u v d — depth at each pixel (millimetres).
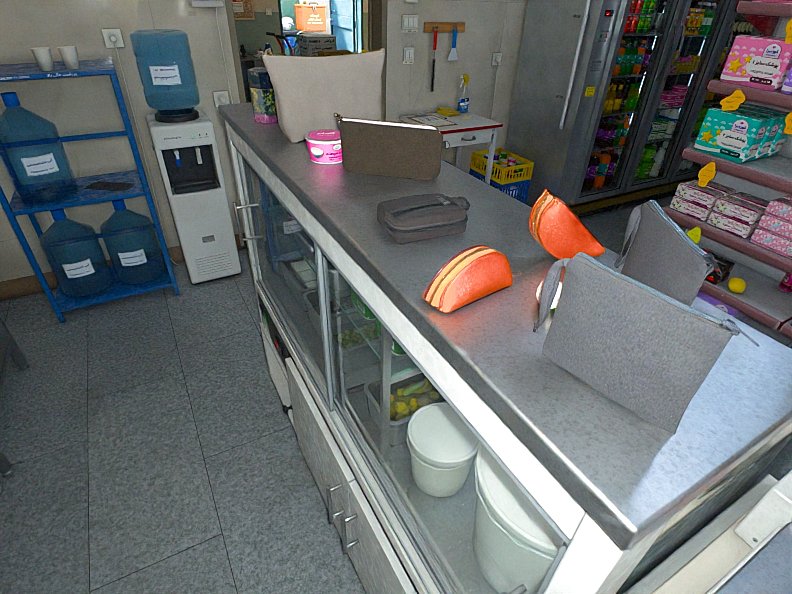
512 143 3740
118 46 2264
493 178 3468
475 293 540
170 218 2845
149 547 1502
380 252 648
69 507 1602
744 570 541
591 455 376
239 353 2307
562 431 396
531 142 3555
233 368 2217
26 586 1383
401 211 689
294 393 1460
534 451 405
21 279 2600
